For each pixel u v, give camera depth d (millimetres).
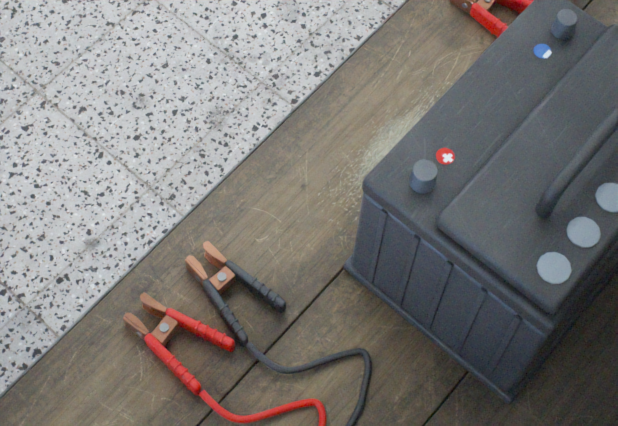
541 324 795
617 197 818
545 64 896
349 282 990
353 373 950
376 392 942
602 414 933
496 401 938
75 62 2151
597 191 820
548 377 949
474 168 850
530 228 807
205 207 1025
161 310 955
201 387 943
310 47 2170
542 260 793
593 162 833
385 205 846
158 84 2127
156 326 969
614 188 821
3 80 2130
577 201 818
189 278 991
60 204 2003
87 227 1982
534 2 926
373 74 1096
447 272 847
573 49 903
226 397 940
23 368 1856
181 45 2171
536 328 812
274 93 2118
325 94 1085
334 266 997
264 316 974
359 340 964
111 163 2044
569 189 822
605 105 857
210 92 2119
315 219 1020
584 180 826
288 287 987
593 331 969
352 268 984
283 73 2140
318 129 1066
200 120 2089
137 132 2076
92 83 2128
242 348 960
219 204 1027
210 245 986
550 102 858
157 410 934
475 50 1110
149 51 2164
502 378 916
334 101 1081
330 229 1015
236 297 983
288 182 1038
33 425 927
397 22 1126
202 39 2178
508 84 886
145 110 2099
